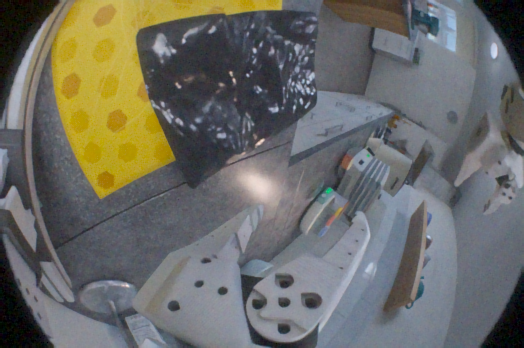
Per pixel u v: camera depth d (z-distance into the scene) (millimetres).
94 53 56
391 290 660
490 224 424
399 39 1623
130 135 125
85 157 94
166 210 205
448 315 371
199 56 119
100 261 141
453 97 1561
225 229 89
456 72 1246
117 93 95
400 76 2317
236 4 113
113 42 64
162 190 186
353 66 2193
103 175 117
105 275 153
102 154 109
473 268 432
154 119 137
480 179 790
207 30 99
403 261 781
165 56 101
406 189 1486
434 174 1461
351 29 1596
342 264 57
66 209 87
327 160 573
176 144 155
